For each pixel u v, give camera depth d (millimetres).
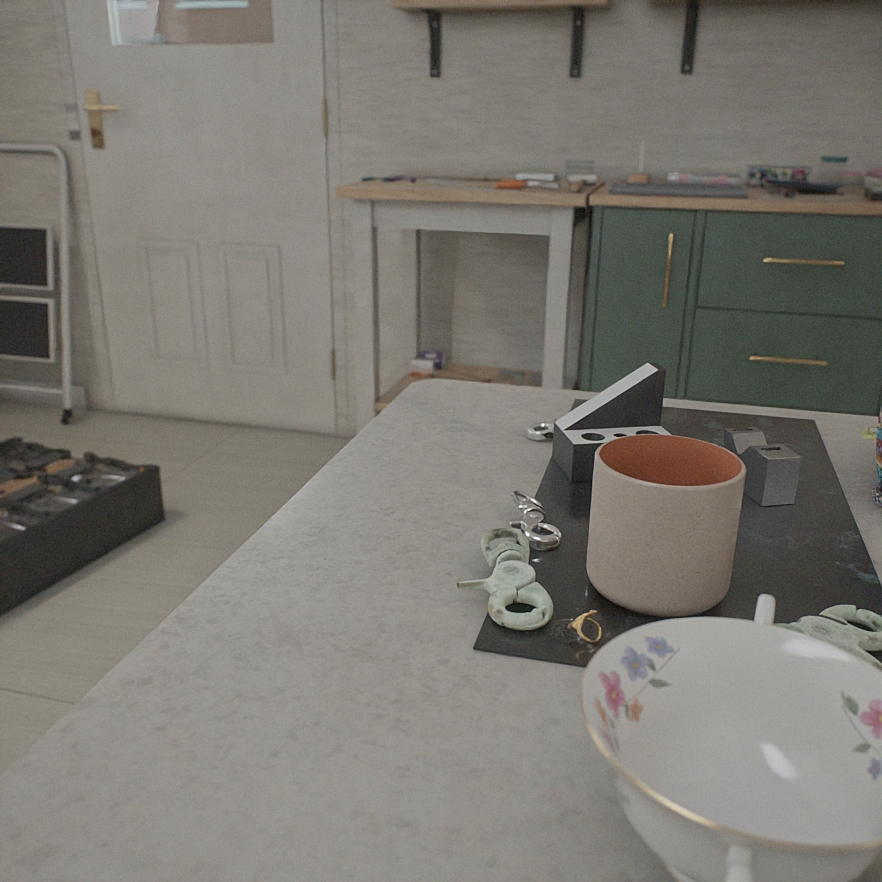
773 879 265
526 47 2364
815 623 448
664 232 1938
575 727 391
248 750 375
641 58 2300
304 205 2678
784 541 560
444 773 363
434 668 431
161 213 2812
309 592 498
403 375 2545
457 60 2421
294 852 323
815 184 2000
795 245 1877
